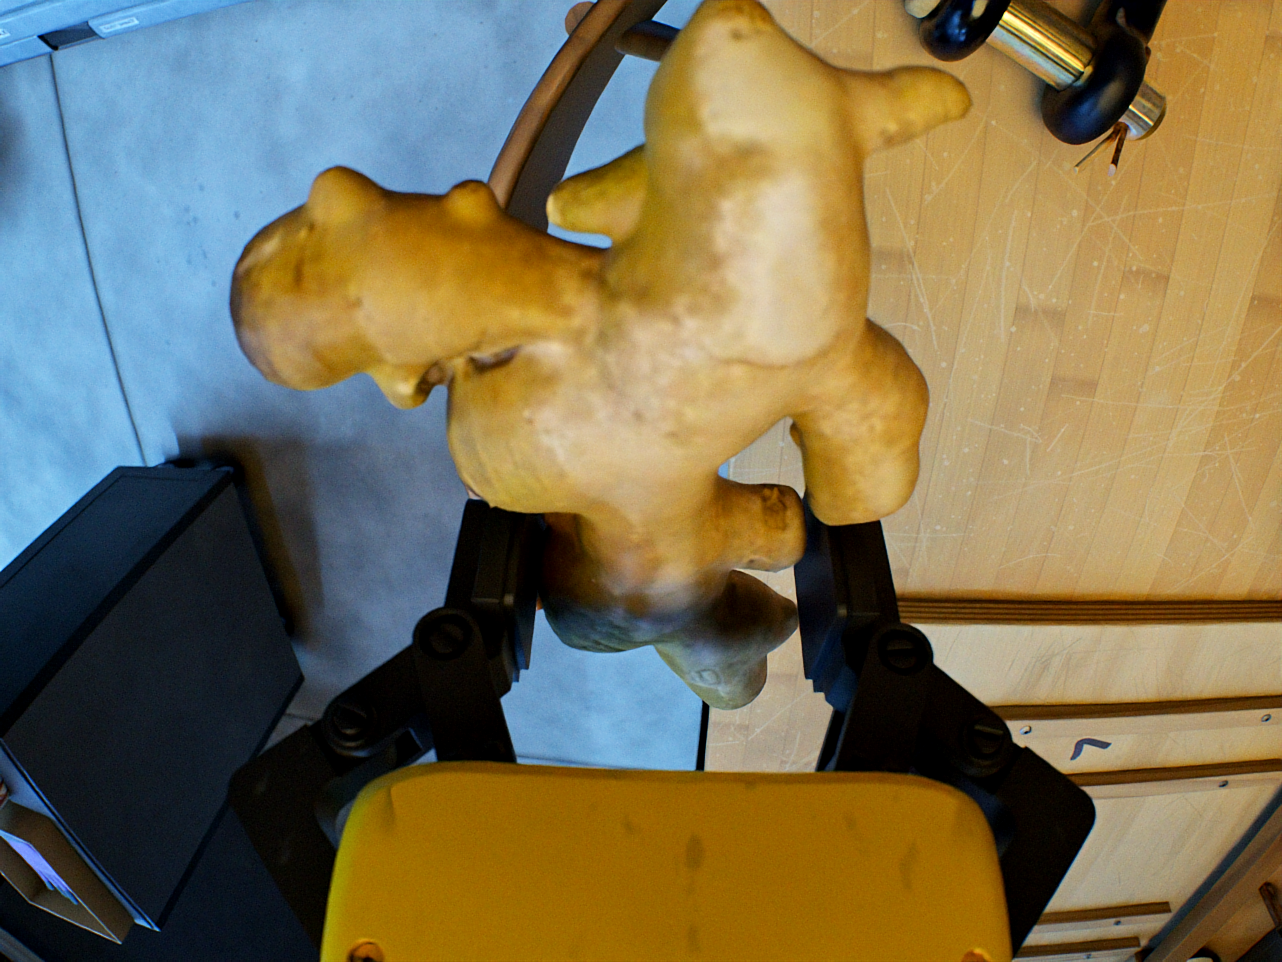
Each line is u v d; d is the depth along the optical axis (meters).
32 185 1.266
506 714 1.858
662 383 0.105
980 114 0.229
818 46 0.226
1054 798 0.116
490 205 0.107
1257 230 0.226
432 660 0.125
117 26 0.829
